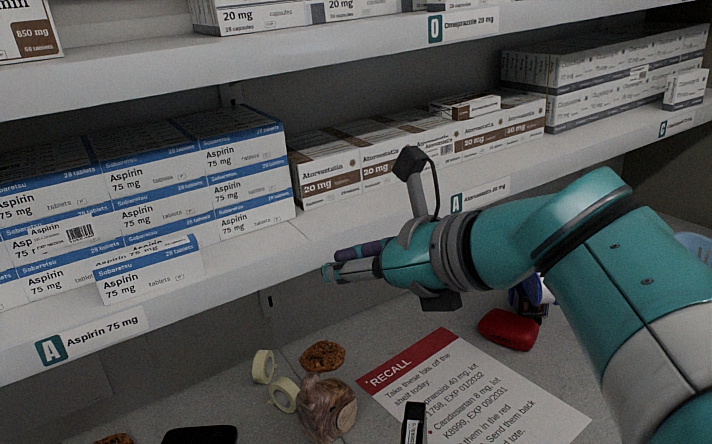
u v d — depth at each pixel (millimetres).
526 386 795
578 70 879
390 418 760
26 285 523
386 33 555
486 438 714
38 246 516
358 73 834
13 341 473
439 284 372
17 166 526
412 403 614
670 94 961
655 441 133
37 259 521
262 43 487
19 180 490
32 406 729
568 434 708
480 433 722
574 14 701
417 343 908
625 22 1152
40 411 738
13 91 397
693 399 130
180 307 533
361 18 654
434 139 764
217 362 874
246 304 867
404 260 371
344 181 704
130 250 569
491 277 328
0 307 517
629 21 1158
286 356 906
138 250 527
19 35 478
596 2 716
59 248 529
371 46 551
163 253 526
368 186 729
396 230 659
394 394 801
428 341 910
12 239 503
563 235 277
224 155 591
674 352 150
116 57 427
